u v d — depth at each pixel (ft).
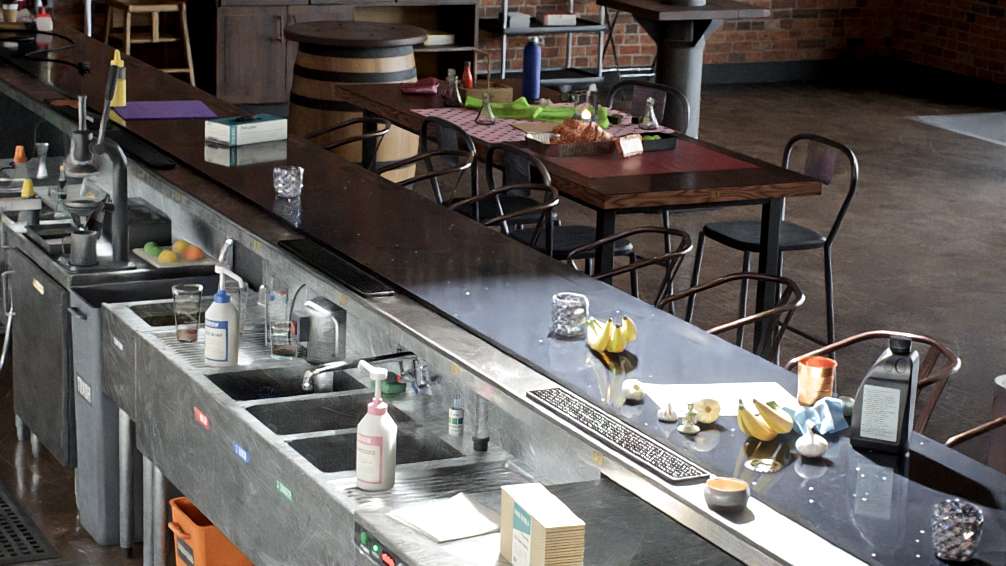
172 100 26.052
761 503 13.082
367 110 30.650
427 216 20.302
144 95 26.330
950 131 46.988
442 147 27.427
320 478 16.194
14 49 29.608
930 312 31.767
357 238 19.321
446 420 17.670
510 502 13.890
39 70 27.916
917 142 45.524
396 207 20.638
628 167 25.763
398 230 19.689
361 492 16.046
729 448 13.933
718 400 14.398
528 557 13.625
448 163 27.325
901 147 44.883
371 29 36.396
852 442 14.017
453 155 27.156
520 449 16.732
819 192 25.442
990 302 32.473
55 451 22.518
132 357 20.031
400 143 36.014
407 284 17.775
